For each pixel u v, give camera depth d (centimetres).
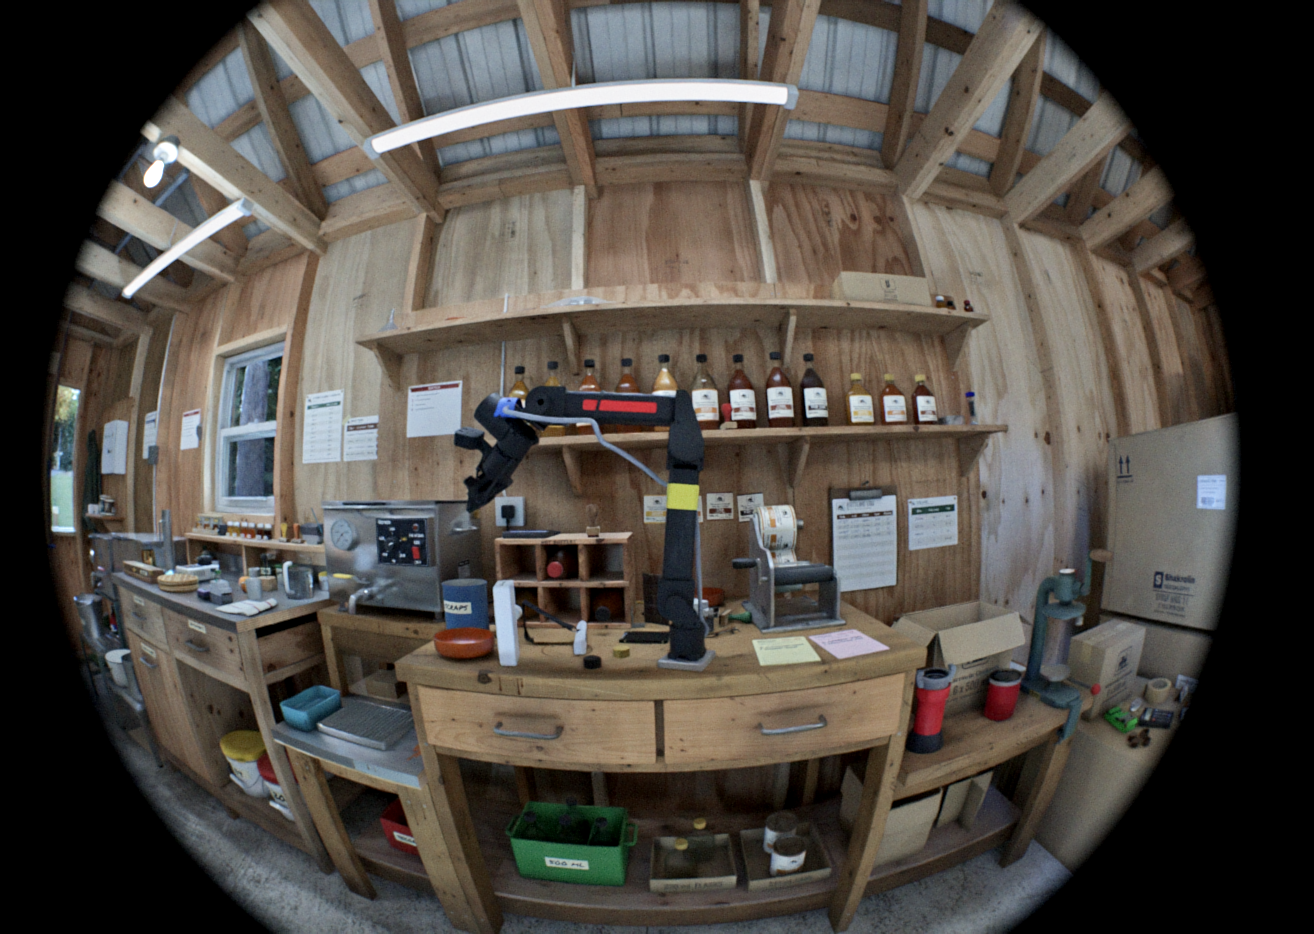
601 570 120.7
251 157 125.8
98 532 149.2
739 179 152.3
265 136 119.5
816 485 134.0
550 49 81.9
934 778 71.3
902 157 131.8
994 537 138.3
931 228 148.4
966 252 146.9
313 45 57.5
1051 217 136.9
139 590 82.0
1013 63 56.3
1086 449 137.3
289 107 112.0
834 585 94.9
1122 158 95.4
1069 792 61.5
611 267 153.2
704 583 133.7
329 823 73.4
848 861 72.9
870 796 72.1
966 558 129.0
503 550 108.1
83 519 136.9
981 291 145.4
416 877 79.8
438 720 72.8
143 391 168.6
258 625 86.7
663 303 121.2
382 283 158.5
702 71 128.8
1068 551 126.7
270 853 71.4
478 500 84.4
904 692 70.3
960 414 132.8
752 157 134.1
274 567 142.8
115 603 108.0
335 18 82.4
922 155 118.1
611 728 71.3
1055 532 135.2
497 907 76.7
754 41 104.4
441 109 135.5
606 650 86.9
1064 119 98.9
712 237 152.2
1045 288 143.6
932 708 73.1
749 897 77.2
